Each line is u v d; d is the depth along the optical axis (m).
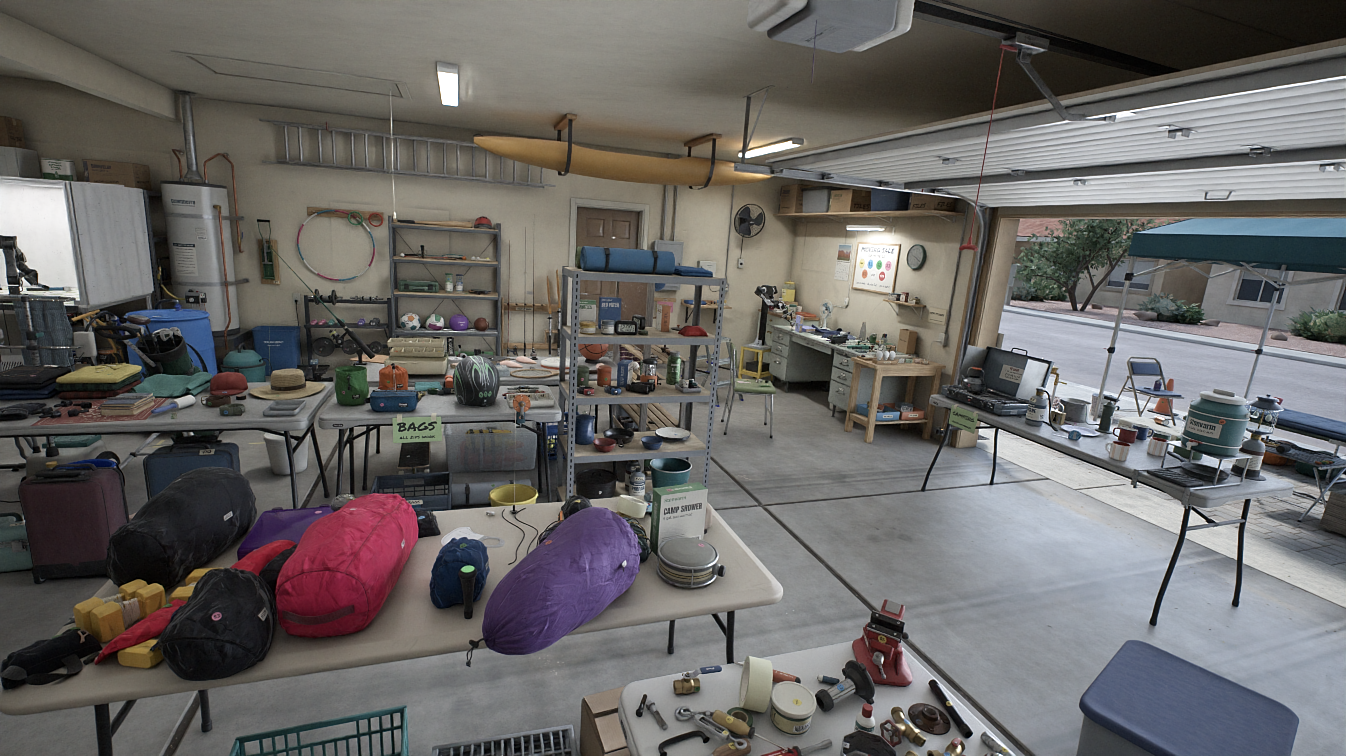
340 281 6.648
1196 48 2.717
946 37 2.836
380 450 4.570
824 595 3.084
